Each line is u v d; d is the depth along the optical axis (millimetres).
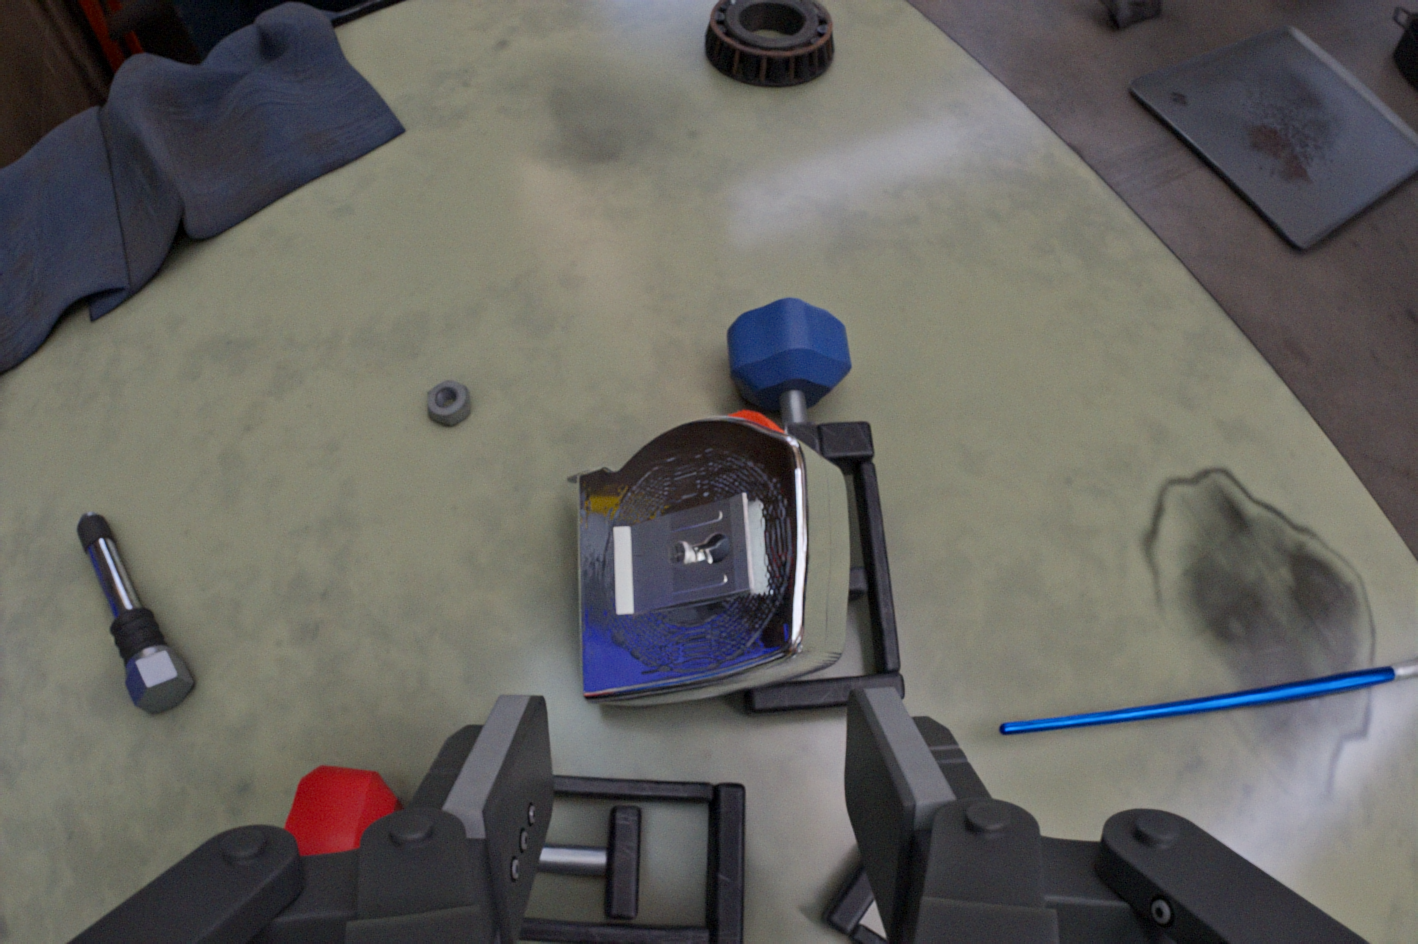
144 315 290
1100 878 80
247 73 325
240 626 237
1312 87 1792
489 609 239
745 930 200
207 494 256
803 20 335
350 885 83
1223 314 284
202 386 275
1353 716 216
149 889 71
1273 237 1542
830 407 267
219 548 248
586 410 267
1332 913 191
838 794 215
